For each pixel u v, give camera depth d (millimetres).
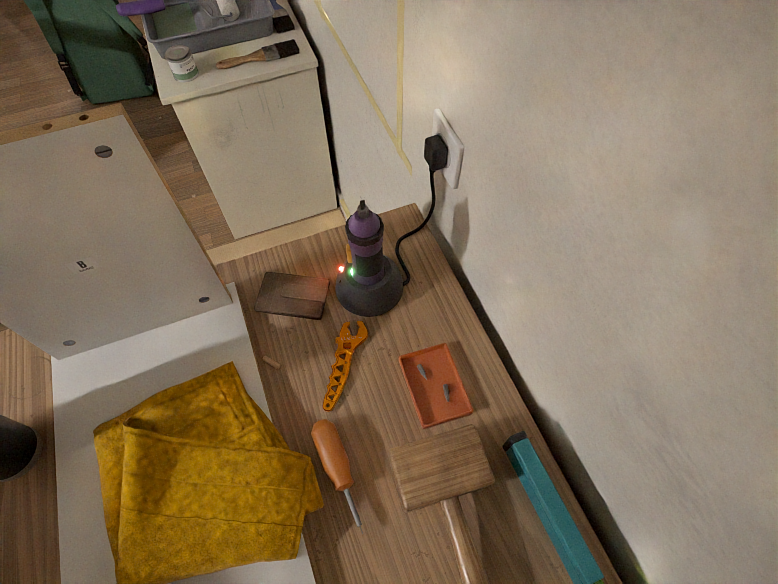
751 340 328
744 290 321
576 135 431
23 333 645
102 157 481
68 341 693
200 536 570
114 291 643
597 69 382
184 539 567
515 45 474
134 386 698
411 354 723
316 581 583
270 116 1421
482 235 700
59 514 615
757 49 265
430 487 588
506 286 678
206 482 601
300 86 1377
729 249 322
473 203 693
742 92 280
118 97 2164
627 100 363
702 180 324
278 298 778
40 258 554
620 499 567
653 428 463
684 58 308
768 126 272
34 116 2146
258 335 755
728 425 372
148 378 704
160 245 606
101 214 536
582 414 588
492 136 577
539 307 604
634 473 521
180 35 1277
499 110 542
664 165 350
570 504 628
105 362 717
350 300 748
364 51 956
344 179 1654
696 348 378
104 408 682
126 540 559
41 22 1835
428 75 698
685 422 417
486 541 609
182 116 1321
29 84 2256
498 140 566
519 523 618
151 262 624
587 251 472
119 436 639
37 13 1807
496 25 494
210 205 1876
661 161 351
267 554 570
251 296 791
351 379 717
